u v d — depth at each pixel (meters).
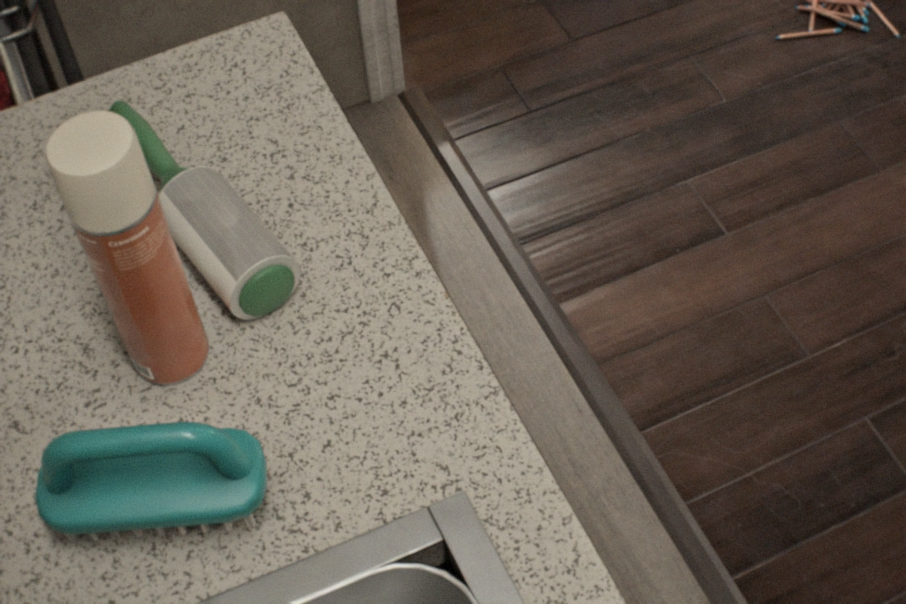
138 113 0.952
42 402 0.847
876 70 2.270
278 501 0.798
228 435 0.750
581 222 2.089
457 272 2.039
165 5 1.928
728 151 2.167
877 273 2.006
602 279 2.020
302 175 0.954
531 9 2.392
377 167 2.175
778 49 2.308
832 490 1.789
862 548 1.734
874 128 2.187
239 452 0.755
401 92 2.277
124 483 0.766
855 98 2.230
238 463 0.755
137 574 0.772
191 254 0.873
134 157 0.699
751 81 2.262
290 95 1.004
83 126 0.703
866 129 2.186
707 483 1.805
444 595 0.782
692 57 2.302
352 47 2.161
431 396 0.838
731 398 1.884
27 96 1.386
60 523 0.752
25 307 0.894
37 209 0.947
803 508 1.775
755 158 2.156
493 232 2.078
